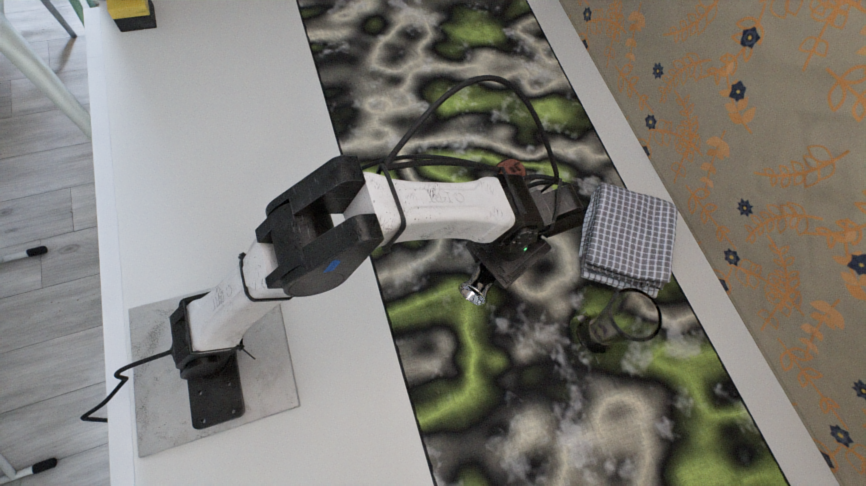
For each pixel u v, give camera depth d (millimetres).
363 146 912
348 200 451
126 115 887
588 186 927
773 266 760
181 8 1007
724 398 783
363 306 784
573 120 991
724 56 752
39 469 1397
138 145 864
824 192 657
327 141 909
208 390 687
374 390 732
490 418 732
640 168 959
